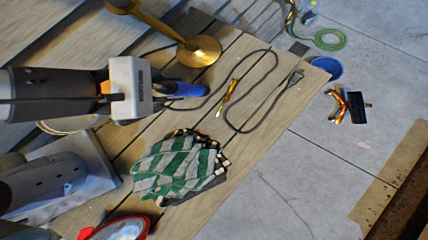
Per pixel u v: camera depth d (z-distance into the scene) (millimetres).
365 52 1266
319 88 353
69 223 307
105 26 296
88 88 156
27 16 214
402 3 1351
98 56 321
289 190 1074
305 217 1041
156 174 258
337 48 1277
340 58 1259
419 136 1132
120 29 319
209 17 393
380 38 1289
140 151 332
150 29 376
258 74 362
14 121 128
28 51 243
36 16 220
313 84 355
